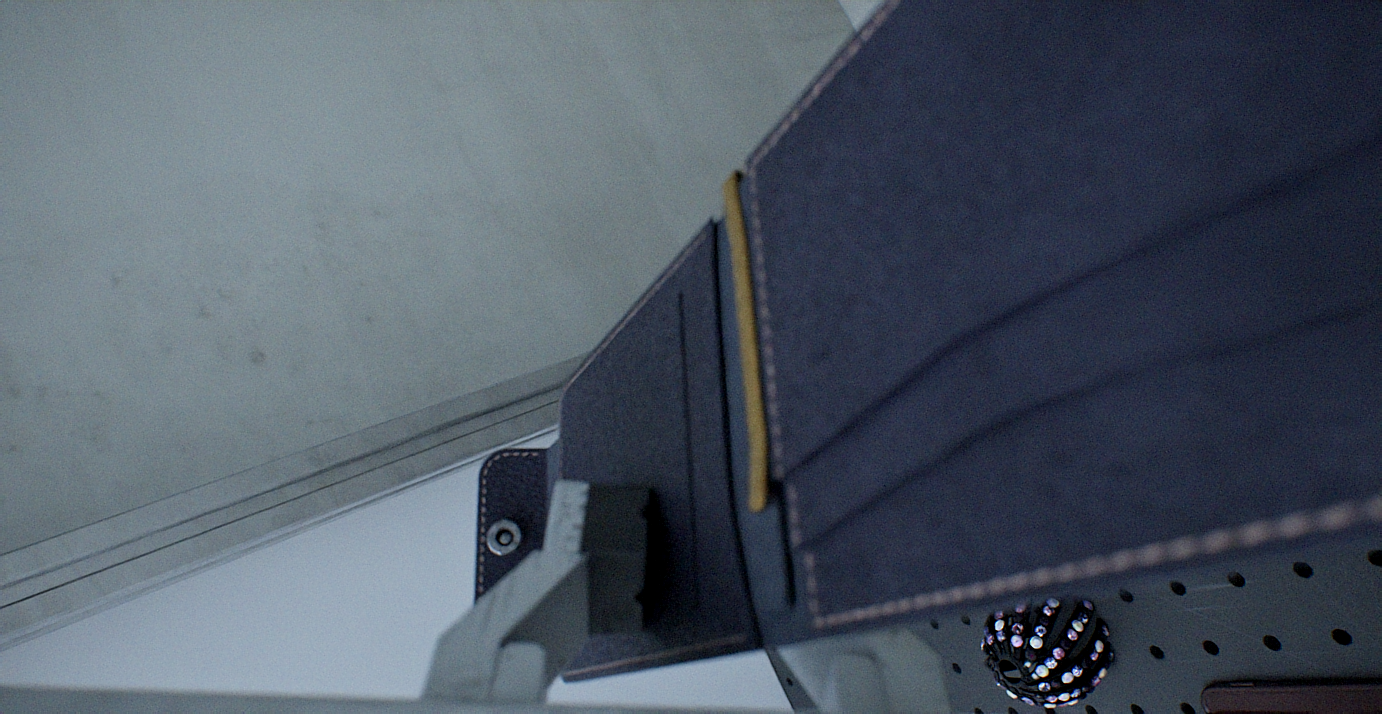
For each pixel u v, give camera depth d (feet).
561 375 1.978
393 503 1.861
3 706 0.300
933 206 0.268
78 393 2.182
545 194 2.953
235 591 1.686
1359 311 0.165
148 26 2.621
